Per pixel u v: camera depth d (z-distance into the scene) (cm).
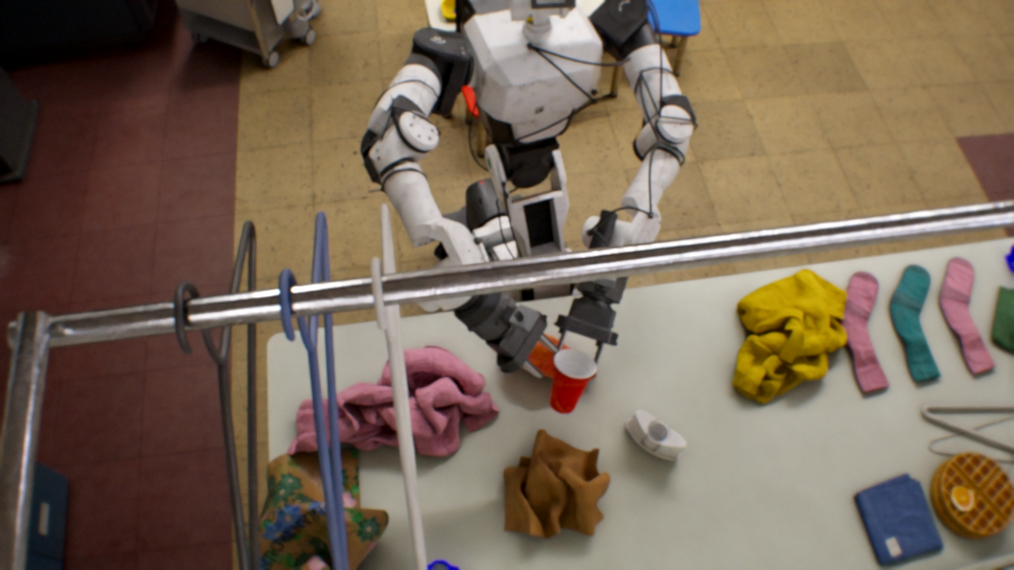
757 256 59.3
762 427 152.2
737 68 319.7
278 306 55.1
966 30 340.2
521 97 149.5
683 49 302.3
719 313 164.7
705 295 166.8
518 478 140.1
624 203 144.8
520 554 138.8
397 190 122.6
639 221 136.6
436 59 142.2
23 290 257.5
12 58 302.5
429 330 160.8
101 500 222.9
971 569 128.9
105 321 53.8
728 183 289.1
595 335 136.5
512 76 145.2
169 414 237.4
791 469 148.0
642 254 57.9
